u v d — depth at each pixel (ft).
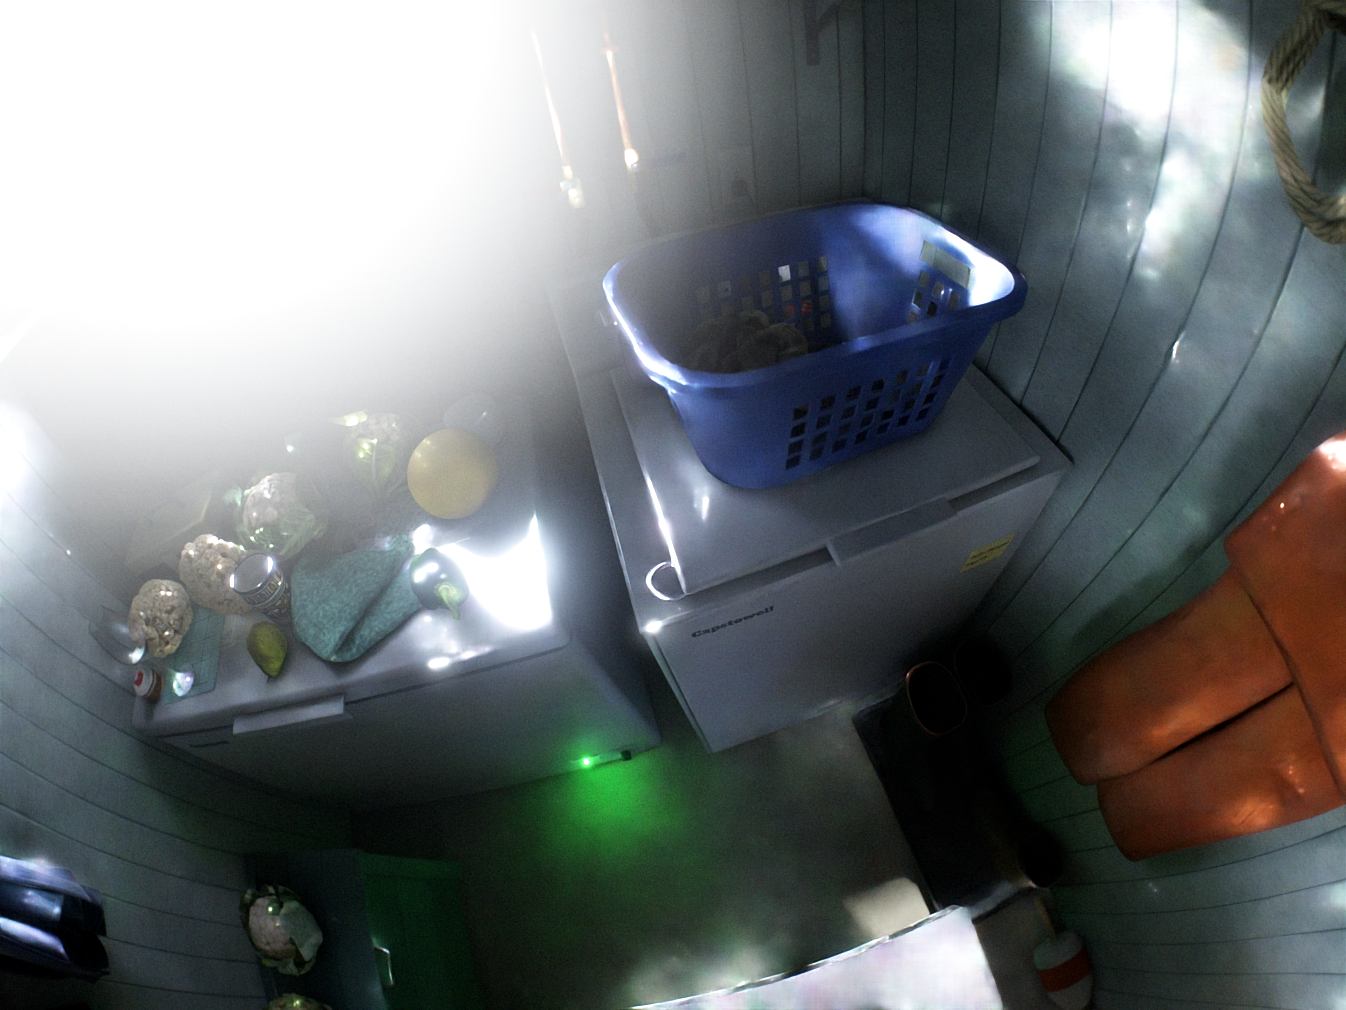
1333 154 0.396
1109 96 1.208
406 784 3.501
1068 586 2.450
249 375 2.824
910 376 1.878
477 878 3.634
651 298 2.333
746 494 2.243
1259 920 0.699
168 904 1.484
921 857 3.319
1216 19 0.528
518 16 1.489
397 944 2.428
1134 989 1.463
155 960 1.014
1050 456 2.204
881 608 2.626
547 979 3.004
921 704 3.644
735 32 2.254
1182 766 1.381
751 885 3.432
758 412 1.734
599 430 2.754
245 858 2.465
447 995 2.499
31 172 0.977
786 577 2.033
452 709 2.575
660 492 2.320
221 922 1.837
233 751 2.437
